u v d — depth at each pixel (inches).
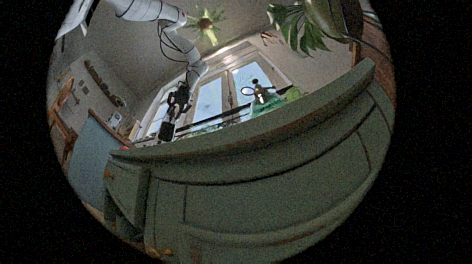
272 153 3.86
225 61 57.52
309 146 3.12
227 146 4.27
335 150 2.22
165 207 3.41
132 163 7.88
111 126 27.58
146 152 6.50
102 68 85.28
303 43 15.41
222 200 3.19
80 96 46.98
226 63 54.89
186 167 5.28
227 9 73.44
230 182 3.86
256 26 81.22
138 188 4.11
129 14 5.84
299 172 2.67
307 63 26.31
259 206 2.43
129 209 2.61
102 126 18.46
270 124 3.93
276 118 3.96
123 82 114.80
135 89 123.44
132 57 94.62
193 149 4.87
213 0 67.86
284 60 33.30
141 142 42.89
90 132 13.41
